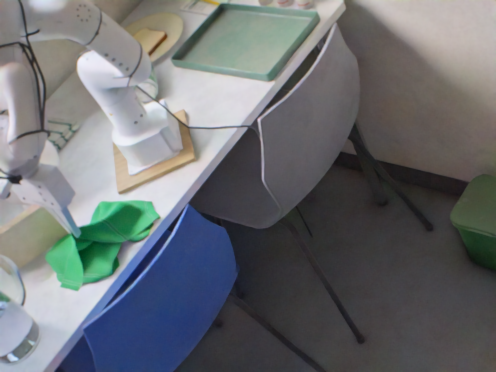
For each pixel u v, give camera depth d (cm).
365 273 239.4
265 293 247.1
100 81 162.3
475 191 217.8
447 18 188.2
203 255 166.3
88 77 162.7
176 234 155.2
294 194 189.5
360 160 238.1
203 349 241.6
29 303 167.3
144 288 152.5
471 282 225.3
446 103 214.1
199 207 207.1
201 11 215.3
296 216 262.9
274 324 238.7
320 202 263.2
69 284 166.3
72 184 187.7
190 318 169.4
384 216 250.6
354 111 200.3
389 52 209.8
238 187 210.3
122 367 159.6
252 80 189.4
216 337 242.8
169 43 209.8
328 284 212.3
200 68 197.2
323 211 260.3
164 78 202.3
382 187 248.7
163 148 177.3
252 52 195.9
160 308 159.7
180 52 204.0
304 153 183.8
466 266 229.2
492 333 213.4
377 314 229.0
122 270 164.2
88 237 164.1
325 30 195.6
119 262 165.8
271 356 232.0
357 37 211.8
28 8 142.5
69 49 216.8
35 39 146.9
